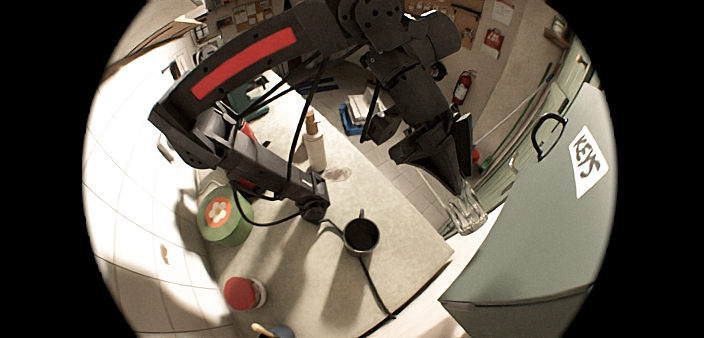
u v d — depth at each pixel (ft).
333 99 7.822
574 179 0.170
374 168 1.884
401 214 1.588
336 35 0.414
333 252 1.390
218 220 1.244
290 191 1.032
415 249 1.397
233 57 0.378
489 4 2.633
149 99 0.984
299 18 0.347
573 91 0.529
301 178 1.100
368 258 1.363
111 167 0.388
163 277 0.566
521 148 2.245
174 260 0.774
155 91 1.124
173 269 0.709
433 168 0.624
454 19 4.127
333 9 0.352
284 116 2.408
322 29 0.390
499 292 0.208
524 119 3.384
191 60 3.104
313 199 1.185
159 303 0.398
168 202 1.032
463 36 4.353
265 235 1.445
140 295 0.293
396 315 1.114
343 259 1.357
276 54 0.420
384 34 0.408
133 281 0.298
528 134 2.274
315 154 1.625
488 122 4.609
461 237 1.778
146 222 0.645
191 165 0.582
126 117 0.582
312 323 1.038
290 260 1.333
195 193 1.650
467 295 0.301
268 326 0.981
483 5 2.840
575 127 0.224
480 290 0.273
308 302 1.140
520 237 0.289
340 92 8.212
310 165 1.898
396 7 0.354
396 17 0.363
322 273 1.285
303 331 0.991
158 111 0.337
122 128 0.532
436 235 1.461
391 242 1.440
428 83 0.525
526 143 2.059
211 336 0.598
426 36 0.458
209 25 4.748
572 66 0.569
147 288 0.376
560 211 0.181
